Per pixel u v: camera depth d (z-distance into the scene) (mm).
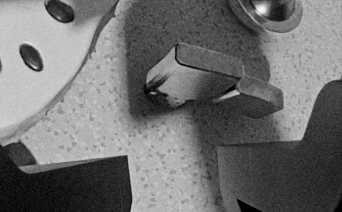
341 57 388
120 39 308
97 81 293
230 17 351
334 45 388
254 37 354
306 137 55
